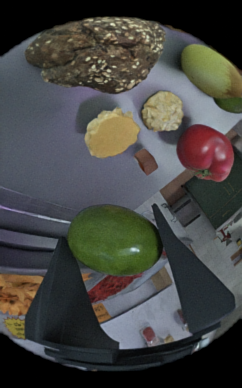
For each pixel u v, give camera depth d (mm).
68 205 268
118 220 97
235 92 101
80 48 80
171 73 153
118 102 167
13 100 116
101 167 235
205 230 2635
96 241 95
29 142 159
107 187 274
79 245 101
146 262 91
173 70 150
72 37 66
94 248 95
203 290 54
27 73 102
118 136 167
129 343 517
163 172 308
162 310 888
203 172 225
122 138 172
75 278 113
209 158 199
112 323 567
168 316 879
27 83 110
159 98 170
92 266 101
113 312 648
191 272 63
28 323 70
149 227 96
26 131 148
